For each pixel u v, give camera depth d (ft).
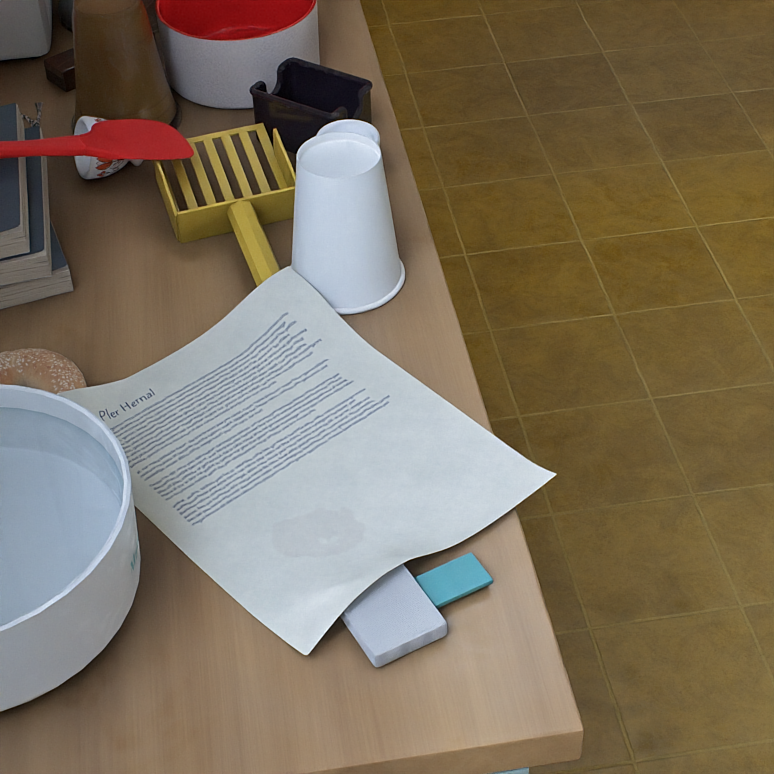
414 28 9.936
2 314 3.627
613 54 9.606
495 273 7.932
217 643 2.857
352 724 2.710
